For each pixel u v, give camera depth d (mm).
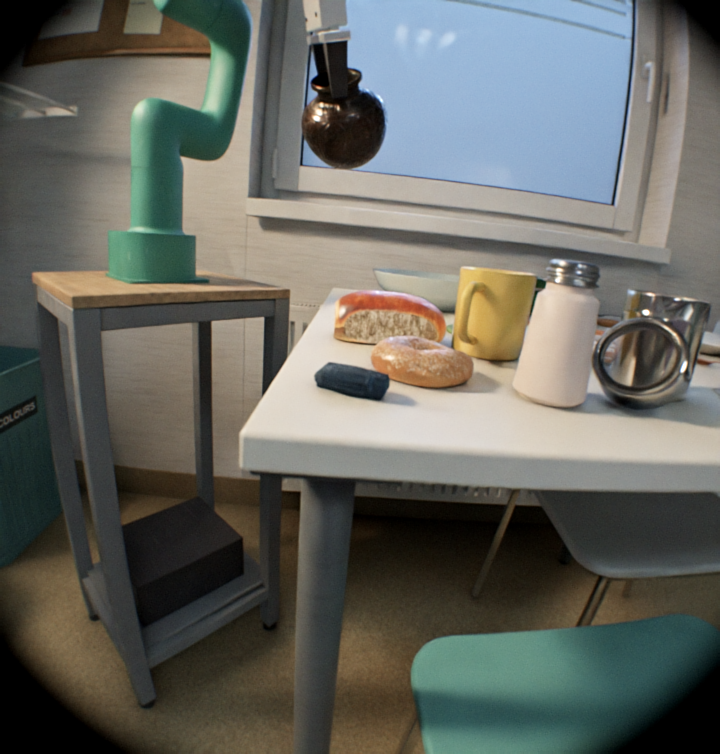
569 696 348
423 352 325
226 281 708
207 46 948
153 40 936
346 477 230
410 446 226
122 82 971
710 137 1040
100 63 953
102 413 502
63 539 1030
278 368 710
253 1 932
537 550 1213
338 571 288
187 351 1166
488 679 368
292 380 309
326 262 1112
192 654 781
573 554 572
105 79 966
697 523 638
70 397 1193
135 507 1216
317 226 1087
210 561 762
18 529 931
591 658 391
